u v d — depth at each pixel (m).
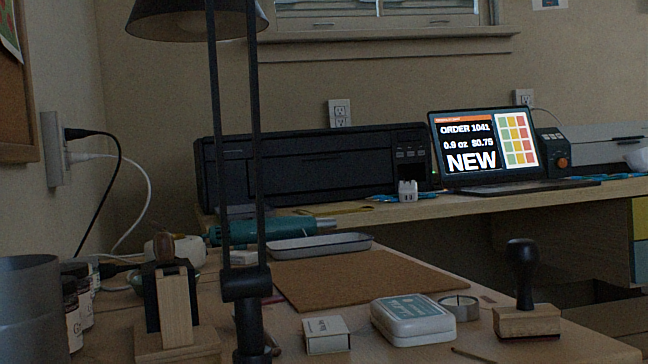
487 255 2.136
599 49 2.216
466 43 2.067
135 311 0.670
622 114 2.252
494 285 2.147
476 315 0.542
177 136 1.853
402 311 0.513
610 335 1.725
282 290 0.699
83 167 1.276
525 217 1.818
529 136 1.631
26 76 0.765
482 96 2.105
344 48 1.959
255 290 0.374
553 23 2.164
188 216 1.871
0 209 0.653
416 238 2.065
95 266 0.782
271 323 0.581
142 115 1.825
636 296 1.802
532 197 1.320
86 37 1.528
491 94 2.114
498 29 2.044
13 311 0.348
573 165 1.648
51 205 0.918
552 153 1.630
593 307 1.696
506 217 1.924
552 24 2.163
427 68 2.050
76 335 0.528
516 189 1.355
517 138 1.621
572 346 0.456
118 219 1.820
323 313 0.602
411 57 2.033
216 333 0.529
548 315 0.470
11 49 0.689
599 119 2.228
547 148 1.627
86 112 1.400
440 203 1.279
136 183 1.828
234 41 1.884
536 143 1.630
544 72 2.163
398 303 0.540
